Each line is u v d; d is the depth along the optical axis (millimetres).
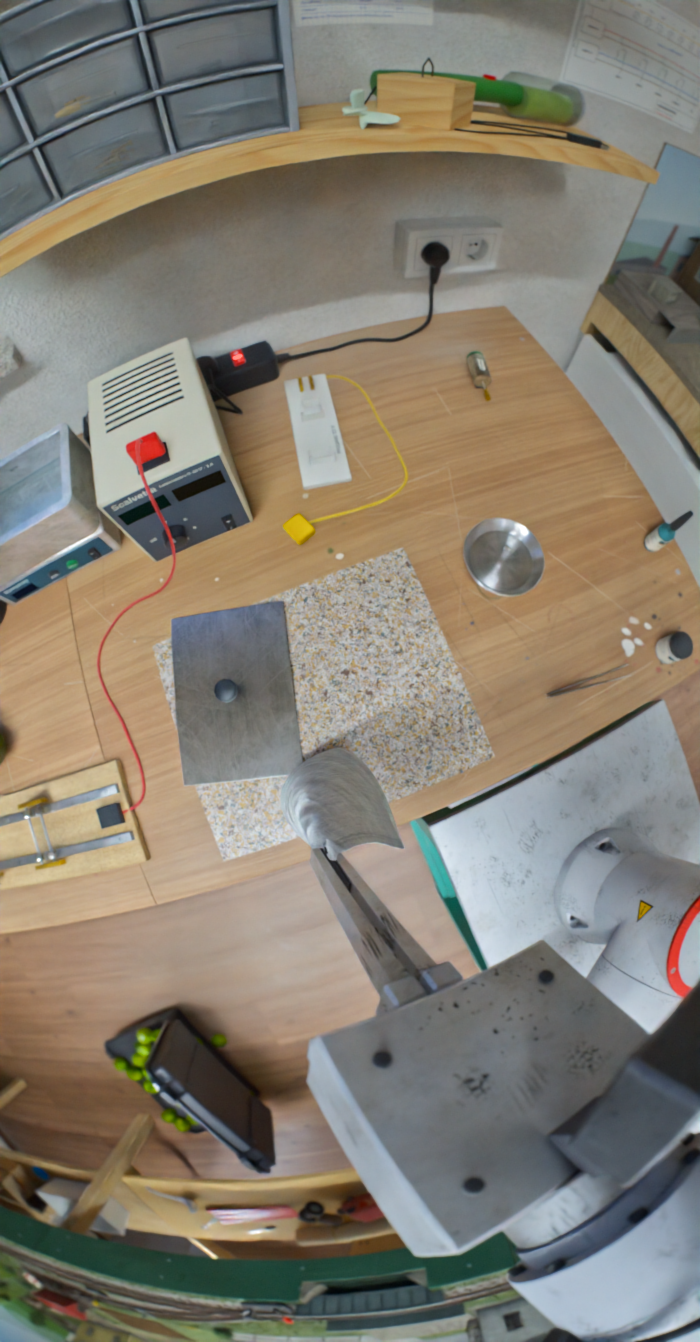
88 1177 560
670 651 452
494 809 472
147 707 473
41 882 414
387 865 1171
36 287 312
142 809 448
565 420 554
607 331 641
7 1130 797
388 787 452
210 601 498
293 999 1076
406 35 138
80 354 438
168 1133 909
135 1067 875
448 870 458
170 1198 558
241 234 374
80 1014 1030
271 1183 619
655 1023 229
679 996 234
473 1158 64
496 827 467
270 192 328
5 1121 817
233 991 1079
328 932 1127
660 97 164
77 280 335
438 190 372
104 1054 993
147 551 468
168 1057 721
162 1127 916
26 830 427
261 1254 672
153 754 461
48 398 473
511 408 557
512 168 339
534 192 381
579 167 329
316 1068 107
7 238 169
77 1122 881
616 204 394
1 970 1048
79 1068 966
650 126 225
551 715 467
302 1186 619
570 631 487
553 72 172
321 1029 1051
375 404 557
